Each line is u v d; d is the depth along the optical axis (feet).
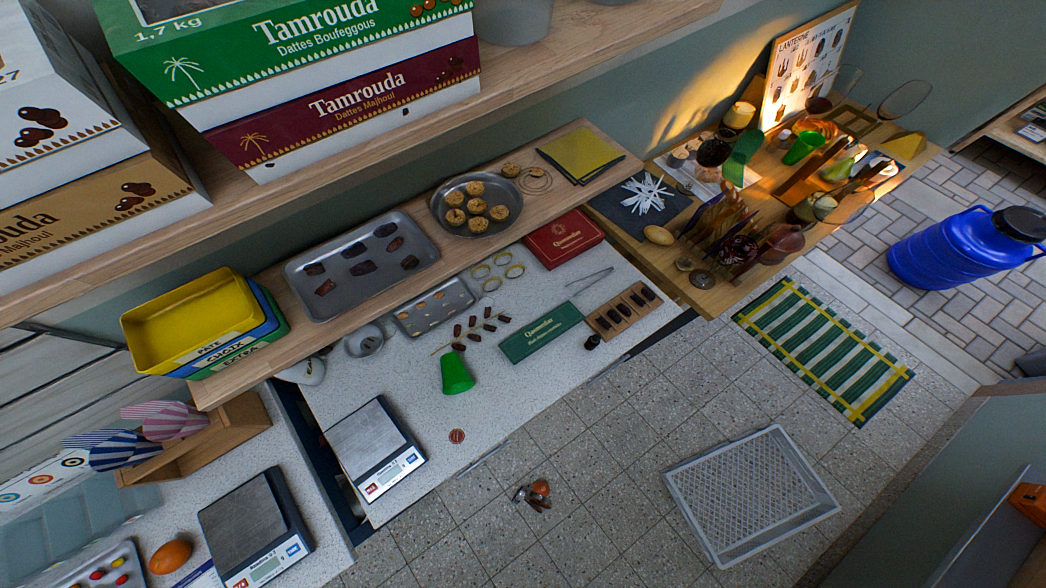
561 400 5.583
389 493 2.603
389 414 2.735
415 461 2.606
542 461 5.205
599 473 5.128
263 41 0.794
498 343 3.100
